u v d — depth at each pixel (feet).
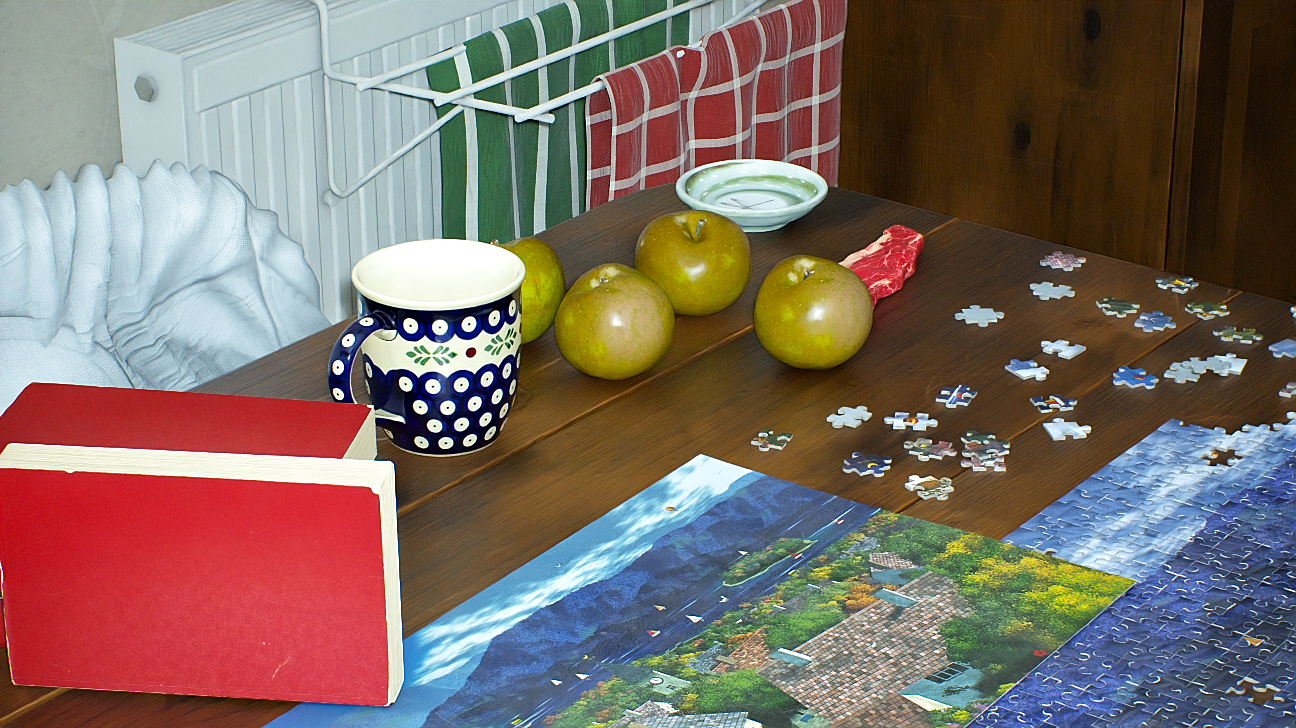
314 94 7.799
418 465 5.170
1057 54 9.490
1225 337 5.653
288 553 4.322
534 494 5.066
